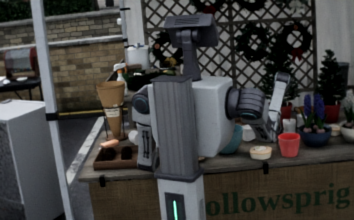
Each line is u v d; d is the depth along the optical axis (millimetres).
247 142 2466
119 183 2180
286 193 2192
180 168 1649
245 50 4695
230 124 1747
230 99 1682
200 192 1688
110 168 2252
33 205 3141
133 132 2588
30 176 3109
